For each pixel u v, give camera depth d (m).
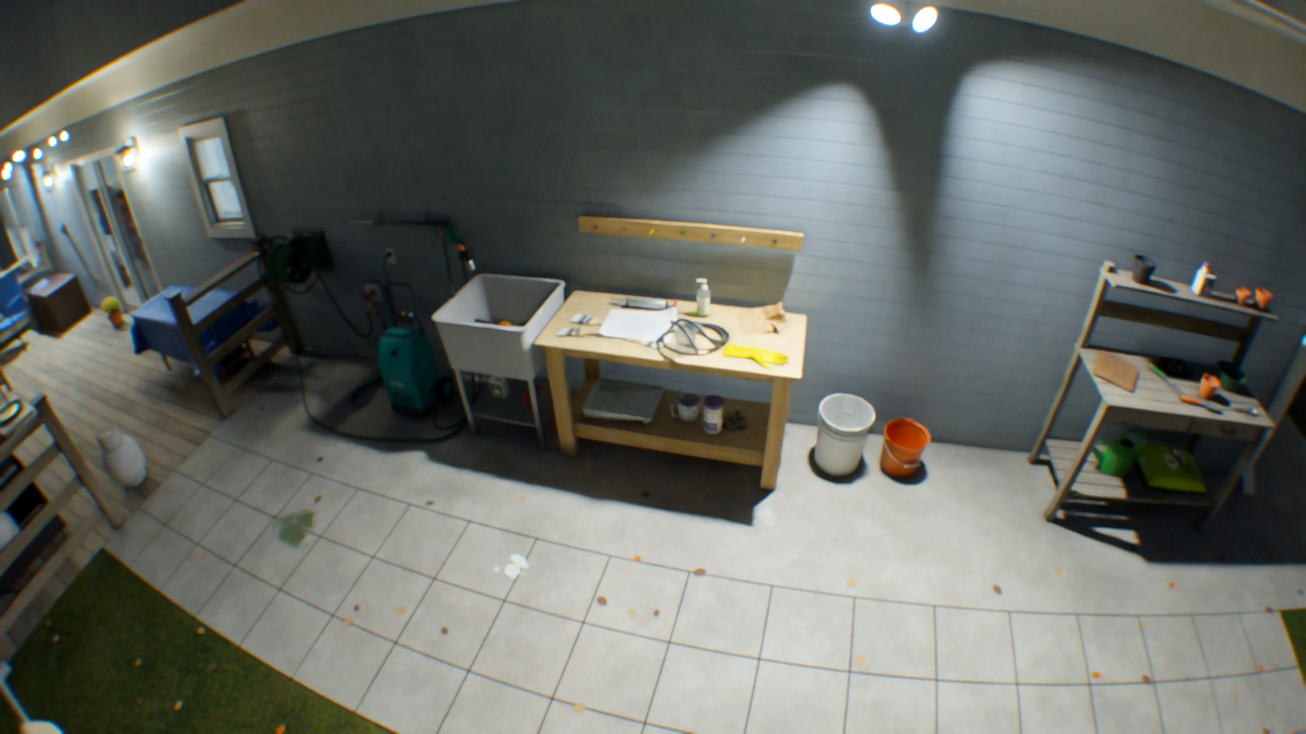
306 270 3.759
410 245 3.590
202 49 3.081
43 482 3.013
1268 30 1.443
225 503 3.023
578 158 2.971
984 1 1.980
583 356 2.997
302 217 3.714
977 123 2.310
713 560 2.750
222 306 3.623
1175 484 2.456
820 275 2.975
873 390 3.269
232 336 3.962
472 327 3.018
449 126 3.045
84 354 4.643
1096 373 2.411
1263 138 1.741
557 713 2.108
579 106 2.806
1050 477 2.997
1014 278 2.653
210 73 3.205
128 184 4.114
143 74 3.324
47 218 5.012
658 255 3.172
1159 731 1.610
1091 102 2.057
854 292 2.972
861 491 3.062
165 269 4.606
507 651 2.350
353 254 3.770
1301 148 1.649
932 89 2.294
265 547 2.768
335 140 3.281
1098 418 2.329
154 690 1.930
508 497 3.131
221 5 2.467
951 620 2.336
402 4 2.659
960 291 2.788
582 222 3.138
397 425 3.654
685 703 2.138
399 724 2.020
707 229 2.969
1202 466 2.815
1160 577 2.273
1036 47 2.022
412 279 3.746
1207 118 1.842
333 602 2.513
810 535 2.840
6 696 0.608
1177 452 2.579
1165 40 1.737
